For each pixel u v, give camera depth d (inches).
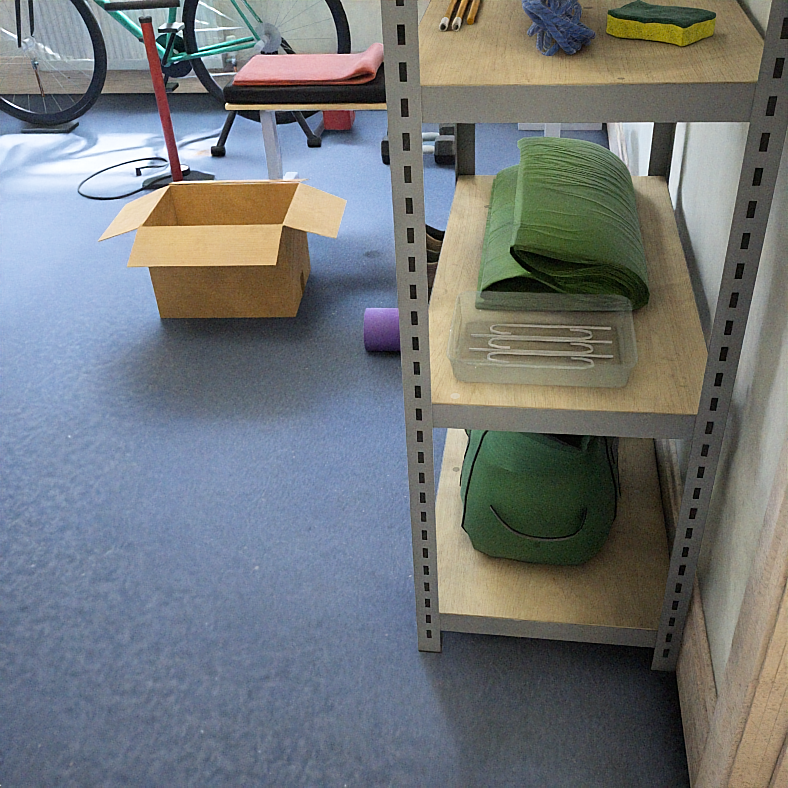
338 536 69.08
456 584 59.32
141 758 54.53
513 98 37.65
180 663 60.12
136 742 55.44
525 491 56.42
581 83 37.00
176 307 96.66
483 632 57.87
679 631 55.05
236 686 58.40
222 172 131.08
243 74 107.35
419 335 45.13
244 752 54.50
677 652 56.19
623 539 61.84
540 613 56.99
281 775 53.15
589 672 57.87
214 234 89.81
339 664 59.39
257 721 56.20
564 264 53.77
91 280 105.65
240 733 55.58
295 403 83.52
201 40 154.30
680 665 55.96
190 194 100.58
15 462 78.54
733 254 40.21
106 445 79.84
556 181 59.22
